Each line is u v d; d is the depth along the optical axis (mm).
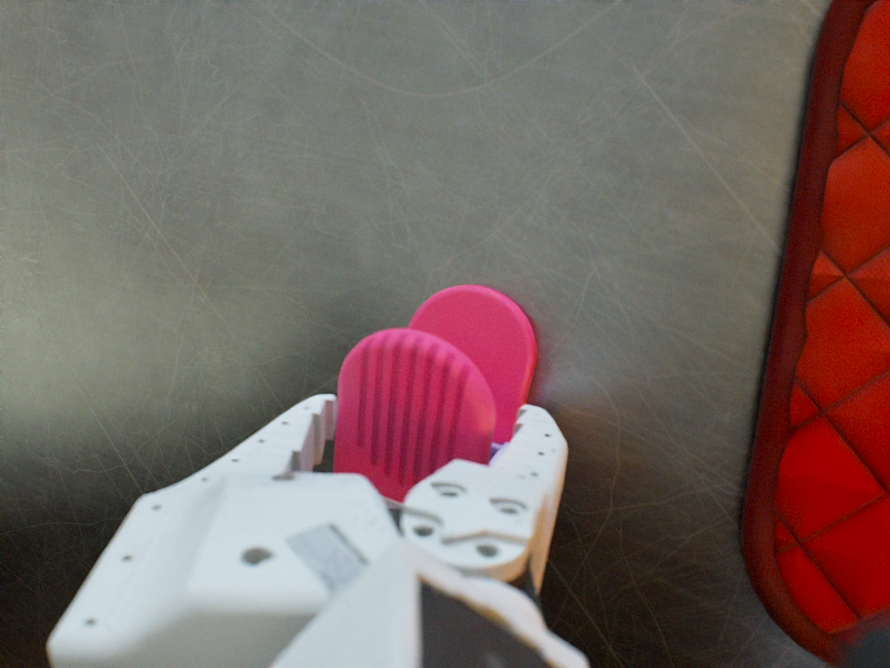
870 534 161
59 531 252
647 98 180
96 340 240
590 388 190
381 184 204
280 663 78
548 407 194
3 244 250
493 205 194
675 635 188
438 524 101
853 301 159
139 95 228
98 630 87
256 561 93
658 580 188
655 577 188
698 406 182
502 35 190
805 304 164
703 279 179
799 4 168
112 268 236
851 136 158
